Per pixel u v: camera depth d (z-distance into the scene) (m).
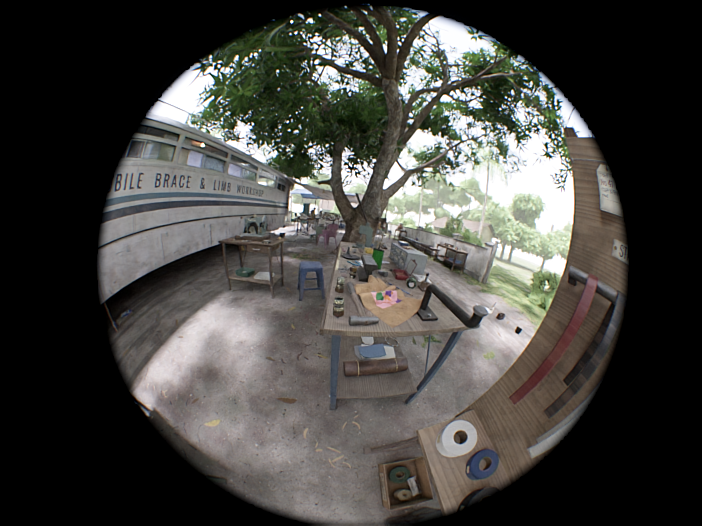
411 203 23.571
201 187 1.500
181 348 0.594
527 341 1.273
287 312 1.603
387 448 0.398
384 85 1.293
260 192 3.670
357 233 4.028
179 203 1.112
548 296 2.221
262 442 0.338
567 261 0.135
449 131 4.576
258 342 1.084
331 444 0.460
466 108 2.933
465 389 0.838
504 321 1.842
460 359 1.185
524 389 0.113
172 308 0.889
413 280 0.737
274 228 5.221
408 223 13.795
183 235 1.347
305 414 0.623
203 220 1.790
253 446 0.284
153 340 0.394
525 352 0.210
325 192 5.086
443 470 0.104
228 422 0.346
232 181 2.324
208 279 1.765
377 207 3.694
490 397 0.252
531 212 9.878
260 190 3.638
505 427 0.134
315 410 0.669
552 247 7.692
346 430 0.568
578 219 0.091
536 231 9.679
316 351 1.174
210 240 2.092
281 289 2.059
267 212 4.423
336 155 3.052
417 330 0.443
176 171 0.813
